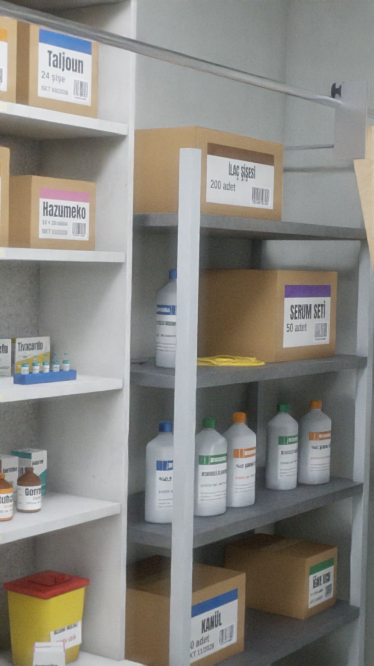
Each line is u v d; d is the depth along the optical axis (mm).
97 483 2579
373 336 3433
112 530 2558
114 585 2559
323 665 3566
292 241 3584
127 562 3028
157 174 2628
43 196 2338
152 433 3092
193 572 2839
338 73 3474
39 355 2588
